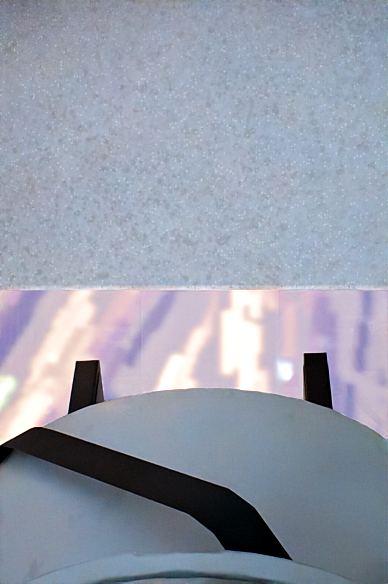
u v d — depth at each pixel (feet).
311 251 1.583
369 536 0.619
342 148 1.577
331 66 1.581
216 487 0.559
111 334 1.646
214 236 1.608
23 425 1.668
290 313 1.601
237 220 1.602
